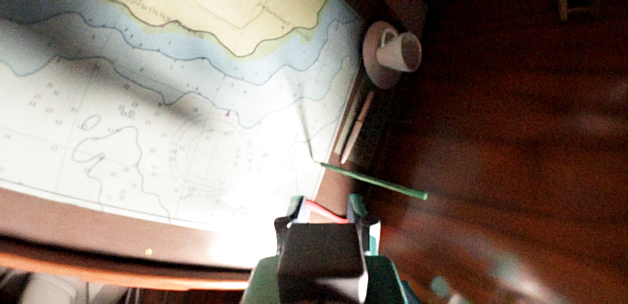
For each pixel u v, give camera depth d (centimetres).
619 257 18.4
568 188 24.8
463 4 44.6
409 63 39.8
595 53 25.2
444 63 44.6
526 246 26.6
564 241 23.5
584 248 21.5
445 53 45.0
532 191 28.1
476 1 42.4
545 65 30.5
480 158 34.9
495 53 37.2
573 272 21.6
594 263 20.2
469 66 40.5
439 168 39.6
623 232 18.8
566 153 26.0
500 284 27.3
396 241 41.0
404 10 45.1
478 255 30.8
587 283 20.1
